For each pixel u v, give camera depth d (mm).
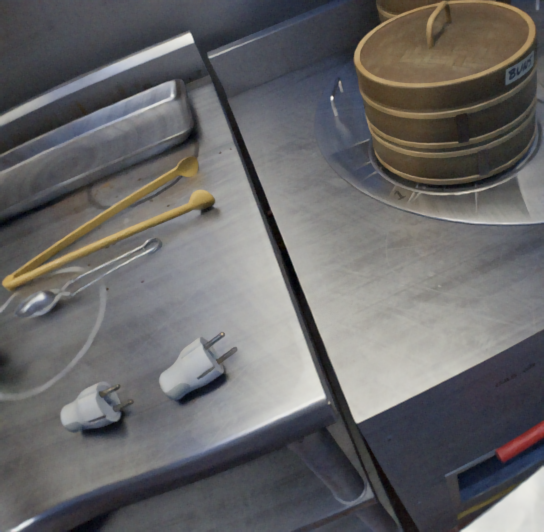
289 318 423
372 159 647
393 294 481
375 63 547
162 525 610
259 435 356
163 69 847
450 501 664
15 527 338
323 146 703
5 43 816
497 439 551
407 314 460
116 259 540
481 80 471
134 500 360
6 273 587
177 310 465
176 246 537
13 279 551
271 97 872
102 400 375
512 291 448
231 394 382
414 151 547
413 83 492
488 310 440
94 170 665
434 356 421
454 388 419
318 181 651
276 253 502
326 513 579
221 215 557
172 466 349
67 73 886
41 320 504
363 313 474
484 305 445
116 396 396
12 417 412
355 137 698
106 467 356
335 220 584
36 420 404
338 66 893
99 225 609
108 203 642
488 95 484
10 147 831
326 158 679
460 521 788
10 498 354
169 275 505
